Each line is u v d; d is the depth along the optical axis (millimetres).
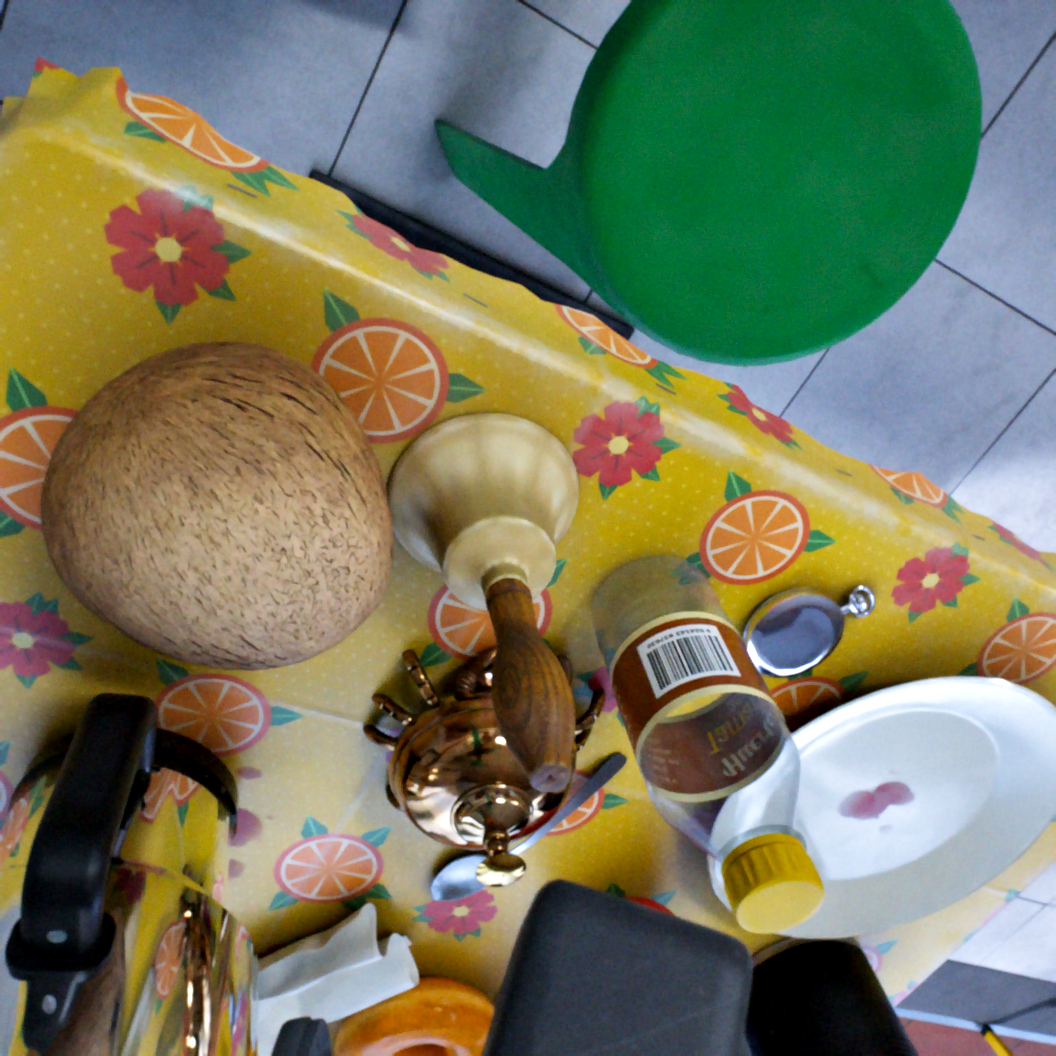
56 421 366
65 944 312
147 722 369
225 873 426
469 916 572
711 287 708
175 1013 322
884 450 1370
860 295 731
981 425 1376
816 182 680
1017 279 1258
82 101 334
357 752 485
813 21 621
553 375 391
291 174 385
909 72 649
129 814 397
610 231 670
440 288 381
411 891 551
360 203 1057
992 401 1357
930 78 652
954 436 1378
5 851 384
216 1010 338
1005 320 1289
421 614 445
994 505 1462
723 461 428
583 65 1028
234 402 292
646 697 382
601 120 630
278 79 985
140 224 333
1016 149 1161
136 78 963
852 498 452
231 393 294
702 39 614
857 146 671
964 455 1400
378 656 454
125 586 288
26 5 915
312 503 298
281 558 295
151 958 332
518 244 1120
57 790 326
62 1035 295
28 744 447
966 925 674
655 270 693
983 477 1428
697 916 612
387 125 1026
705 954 99
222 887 416
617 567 450
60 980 310
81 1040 296
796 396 1297
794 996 612
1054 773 564
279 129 1011
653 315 710
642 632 406
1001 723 544
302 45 973
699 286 706
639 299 701
